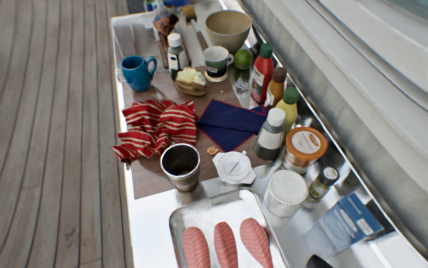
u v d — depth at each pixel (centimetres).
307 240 60.4
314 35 62.2
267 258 56.9
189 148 63.4
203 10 123.4
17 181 171.8
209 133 79.6
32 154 184.1
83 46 260.1
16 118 205.6
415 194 52.0
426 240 53.3
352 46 59.9
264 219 62.1
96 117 203.1
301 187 59.5
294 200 57.7
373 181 62.5
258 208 64.1
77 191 166.1
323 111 74.7
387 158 55.5
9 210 160.4
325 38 61.1
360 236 49.1
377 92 50.2
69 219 155.4
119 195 163.7
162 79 95.0
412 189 51.8
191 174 58.6
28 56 252.0
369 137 59.8
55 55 252.1
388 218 53.0
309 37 68.7
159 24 104.8
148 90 91.8
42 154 183.8
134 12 295.9
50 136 193.3
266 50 71.7
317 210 64.6
